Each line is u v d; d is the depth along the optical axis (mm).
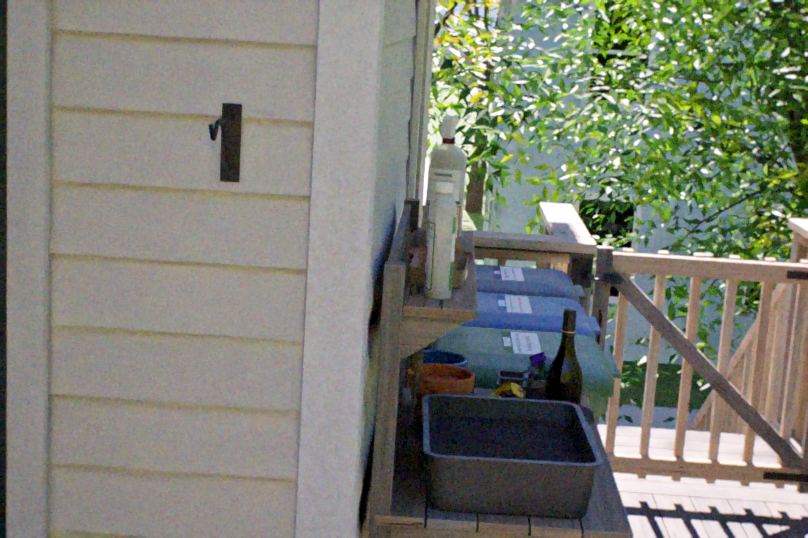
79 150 2041
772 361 6172
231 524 2145
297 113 2012
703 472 5038
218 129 1889
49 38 1995
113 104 2021
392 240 3059
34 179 2019
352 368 2079
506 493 2460
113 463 2131
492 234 4913
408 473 2672
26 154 2012
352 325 2066
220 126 1934
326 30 1981
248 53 2007
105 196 2058
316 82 1997
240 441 2120
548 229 5285
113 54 2014
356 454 2108
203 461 2125
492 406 2830
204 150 2034
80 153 2041
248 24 1991
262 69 2008
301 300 2073
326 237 2041
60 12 2000
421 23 3780
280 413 2114
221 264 2072
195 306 2080
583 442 2631
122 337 2101
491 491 2459
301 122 2025
